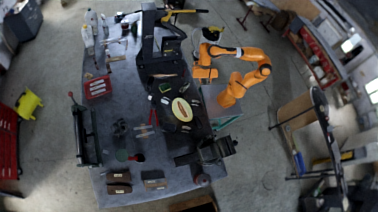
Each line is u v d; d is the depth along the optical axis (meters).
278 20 3.803
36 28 2.359
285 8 4.400
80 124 1.055
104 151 1.100
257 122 2.447
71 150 1.721
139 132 1.232
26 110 1.502
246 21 3.856
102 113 1.237
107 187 0.958
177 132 1.291
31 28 2.150
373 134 1.737
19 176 1.271
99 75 1.388
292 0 4.030
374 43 2.251
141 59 1.446
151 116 1.296
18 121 1.554
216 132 2.247
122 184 1.015
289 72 3.255
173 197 1.733
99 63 1.447
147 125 1.271
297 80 3.204
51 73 2.142
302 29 3.132
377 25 1.832
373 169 2.497
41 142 1.629
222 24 3.499
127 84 1.402
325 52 2.624
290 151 1.967
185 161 1.044
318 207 1.671
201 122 1.368
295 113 2.117
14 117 1.427
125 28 1.697
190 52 2.849
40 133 1.680
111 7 3.168
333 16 2.963
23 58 2.127
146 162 1.134
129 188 0.993
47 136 1.698
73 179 1.549
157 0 3.550
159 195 1.030
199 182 1.009
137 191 1.014
